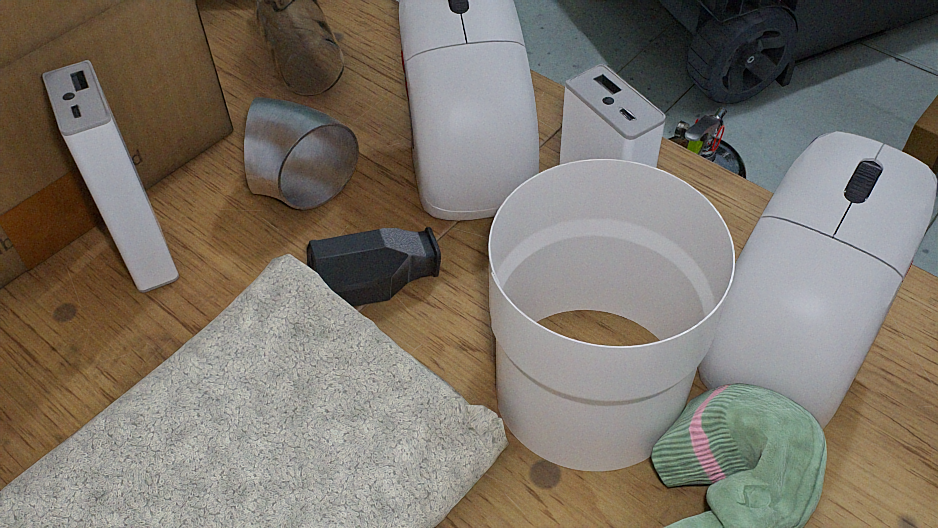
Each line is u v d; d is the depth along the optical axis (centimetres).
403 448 38.4
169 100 49.8
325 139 51.7
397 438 38.6
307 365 40.8
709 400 38.7
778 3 165.7
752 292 38.6
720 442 37.8
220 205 51.3
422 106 45.9
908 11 189.0
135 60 46.8
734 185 51.4
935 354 44.4
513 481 40.9
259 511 36.8
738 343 39.2
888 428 42.1
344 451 38.3
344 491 37.2
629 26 196.7
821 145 40.9
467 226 50.0
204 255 49.1
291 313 42.1
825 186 39.3
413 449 38.4
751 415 36.6
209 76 51.1
